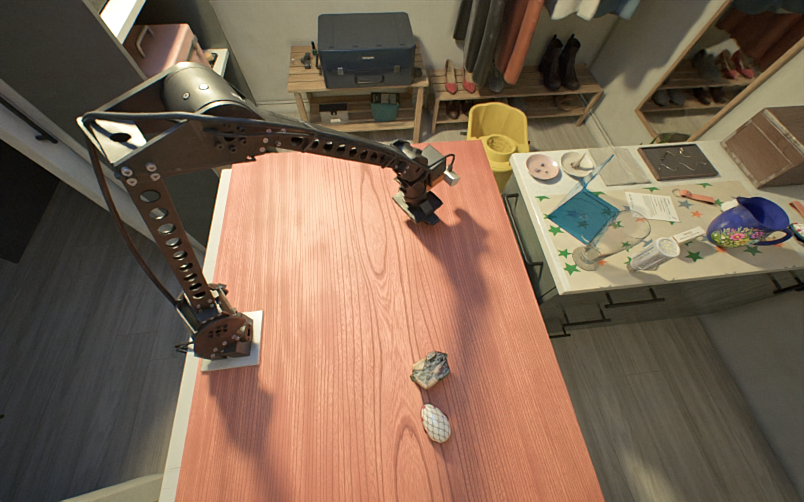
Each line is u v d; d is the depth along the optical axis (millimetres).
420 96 1797
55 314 1524
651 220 832
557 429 630
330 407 636
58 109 814
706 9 1447
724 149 971
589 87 2039
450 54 2019
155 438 1297
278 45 1846
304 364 673
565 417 641
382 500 567
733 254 790
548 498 576
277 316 720
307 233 828
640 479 1284
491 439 618
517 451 610
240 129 304
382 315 729
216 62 1258
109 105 287
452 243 828
